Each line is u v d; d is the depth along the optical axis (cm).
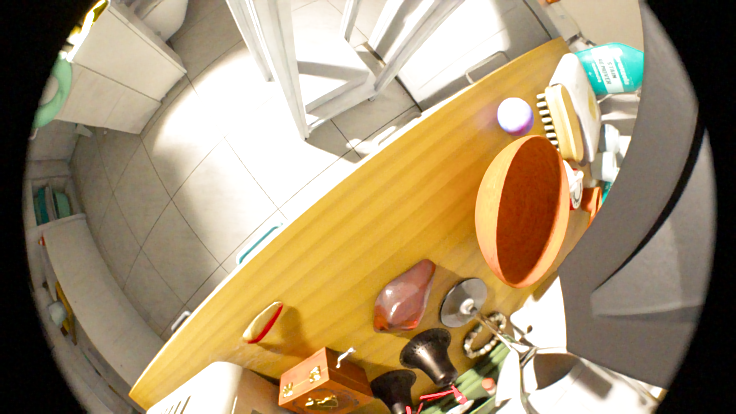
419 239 15.8
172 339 11.7
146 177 69.8
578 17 37.3
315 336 15.1
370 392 13.7
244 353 13.8
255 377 12.9
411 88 94.0
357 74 68.5
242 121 82.3
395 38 72.0
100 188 54.9
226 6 61.8
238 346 13.5
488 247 11.8
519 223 17.0
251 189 88.7
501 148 16.7
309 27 80.2
